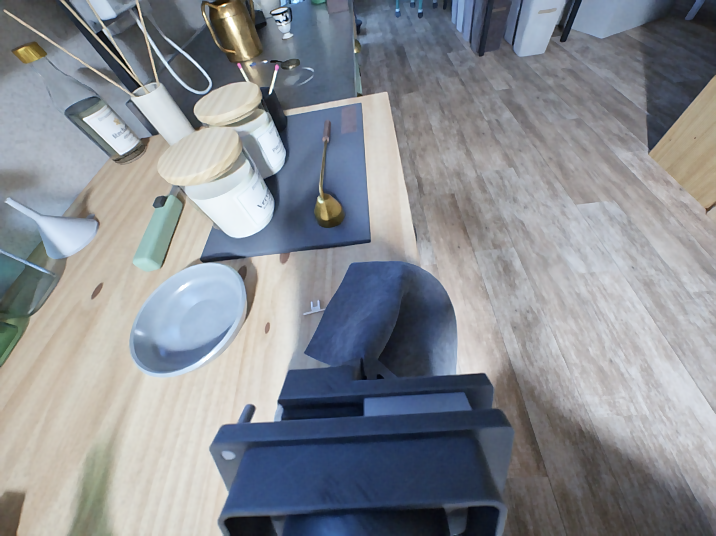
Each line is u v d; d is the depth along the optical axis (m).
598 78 1.953
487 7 2.158
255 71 0.671
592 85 1.913
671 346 0.938
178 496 0.181
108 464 0.198
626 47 2.147
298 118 0.437
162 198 0.332
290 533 0.075
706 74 1.789
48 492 0.193
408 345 0.205
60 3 0.381
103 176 0.450
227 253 0.291
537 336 1.029
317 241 0.281
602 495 0.758
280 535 0.107
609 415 0.859
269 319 0.247
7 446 0.217
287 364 0.221
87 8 0.402
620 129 1.608
